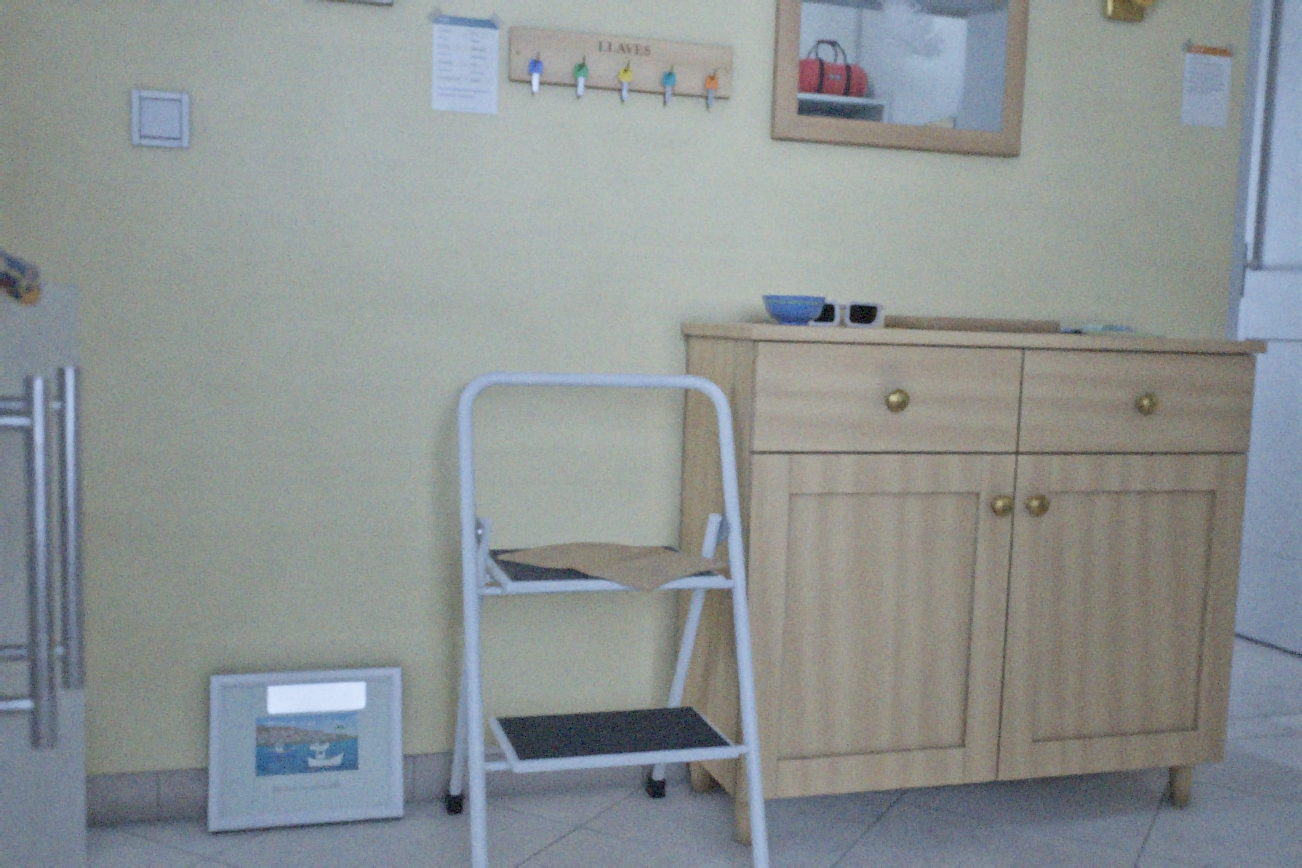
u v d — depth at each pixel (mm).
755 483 1917
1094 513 2100
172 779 2047
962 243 2346
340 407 2064
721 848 2013
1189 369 2113
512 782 2208
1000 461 2031
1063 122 2378
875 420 1961
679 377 1951
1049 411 2046
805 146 2240
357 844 1983
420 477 2112
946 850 2034
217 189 1977
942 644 2046
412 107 2046
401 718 2104
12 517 709
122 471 1982
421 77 2045
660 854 1983
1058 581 2094
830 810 2184
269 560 2058
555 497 2181
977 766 2079
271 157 1994
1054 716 2120
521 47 2068
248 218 1994
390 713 2102
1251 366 2147
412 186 2059
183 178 1961
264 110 1984
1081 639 2119
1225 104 2472
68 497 655
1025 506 2052
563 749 1752
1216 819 2201
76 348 943
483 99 2075
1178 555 2156
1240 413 2151
